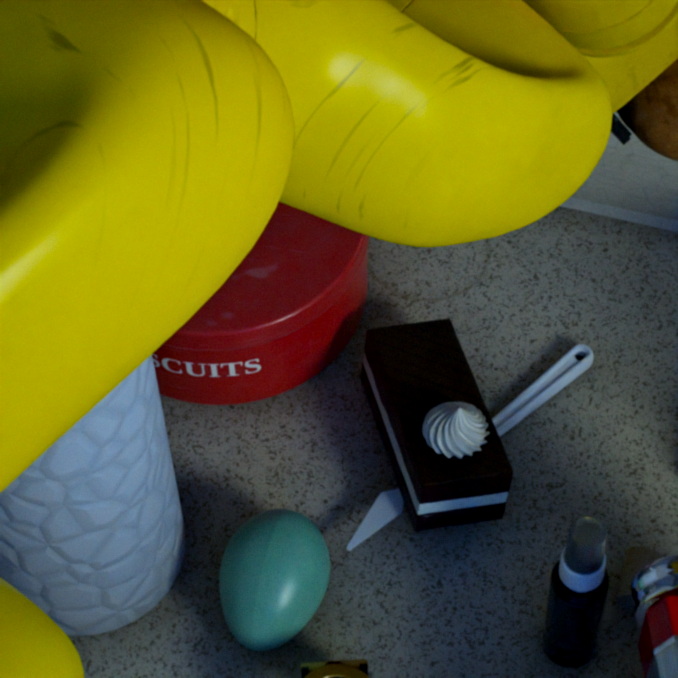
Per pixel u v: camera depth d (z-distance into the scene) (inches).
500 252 46.09
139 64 17.20
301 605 38.86
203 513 42.06
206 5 18.31
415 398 41.17
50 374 17.17
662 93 36.77
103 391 18.37
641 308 44.99
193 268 18.17
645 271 45.63
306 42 22.74
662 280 45.45
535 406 43.17
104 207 16.82
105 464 35.41
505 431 42.90
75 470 35.01
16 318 16.50
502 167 24.98
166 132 17.18
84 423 34.01
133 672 39.86
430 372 41.77
